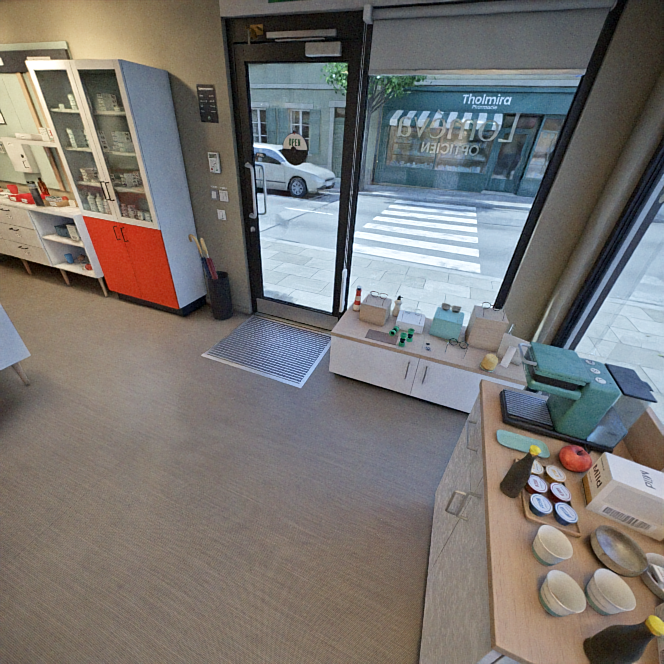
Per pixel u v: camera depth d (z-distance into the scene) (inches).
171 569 52.67
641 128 59.77
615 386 32.56
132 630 46.04
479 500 34.48
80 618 46.85
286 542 57.11
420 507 63.94
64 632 45.47
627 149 63.00
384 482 68.21
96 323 116.23
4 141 127.48
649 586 24.99
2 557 52.82
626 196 61.15
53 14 97.05
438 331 87.29
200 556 54.50
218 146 98.06
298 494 64.88
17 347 80.76
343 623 47.98
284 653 44.85
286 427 79.61
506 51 65.10
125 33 91.63
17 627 45.65
